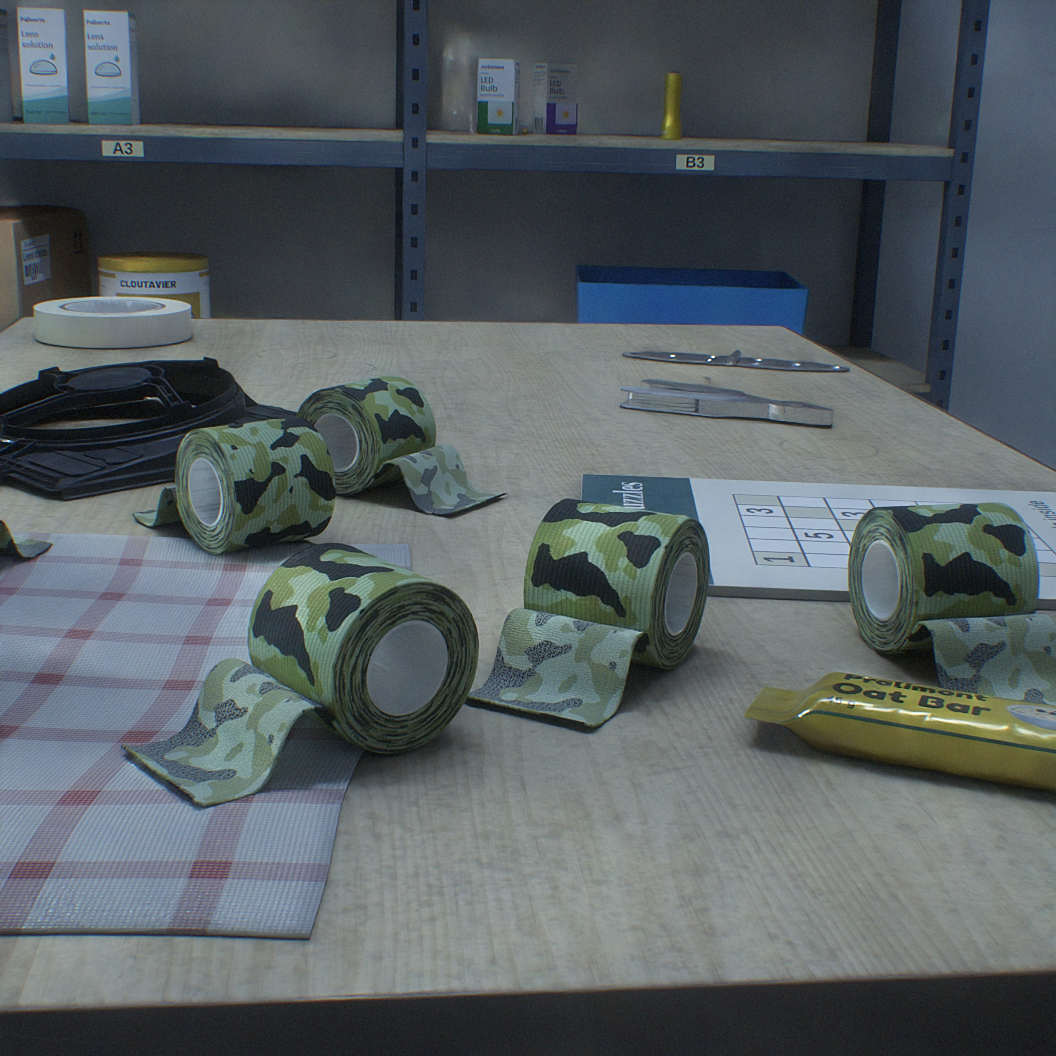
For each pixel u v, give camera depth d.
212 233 2.768
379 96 2.734
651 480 0.812
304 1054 0.348
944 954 0.371
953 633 0.538
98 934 0.369
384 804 0.442
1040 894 0.401
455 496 0.780
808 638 0.591
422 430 0.790
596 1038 0.355
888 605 0.584
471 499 0.778
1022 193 2.912
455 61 2.732
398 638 0.496
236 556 0.669
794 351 1.293
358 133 2.315
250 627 0.486
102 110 2.373
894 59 2.769
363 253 2.807
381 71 2.723
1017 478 0.863
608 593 0.532
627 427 0.968
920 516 0.560
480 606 0.617
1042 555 0.694
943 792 0.460
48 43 2.315
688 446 0.919
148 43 2.667
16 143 2.262
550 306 2.872
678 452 0.902
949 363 2.514
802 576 0.652
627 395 1.075
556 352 1.251
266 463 0.656
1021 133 2.880
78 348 1.204
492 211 2.812
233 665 0.479
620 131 2.798
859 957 0.369
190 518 0.680
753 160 2.389
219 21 2.670
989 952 0.372
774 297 2.502
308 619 0.464
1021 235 2.935
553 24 2.733
